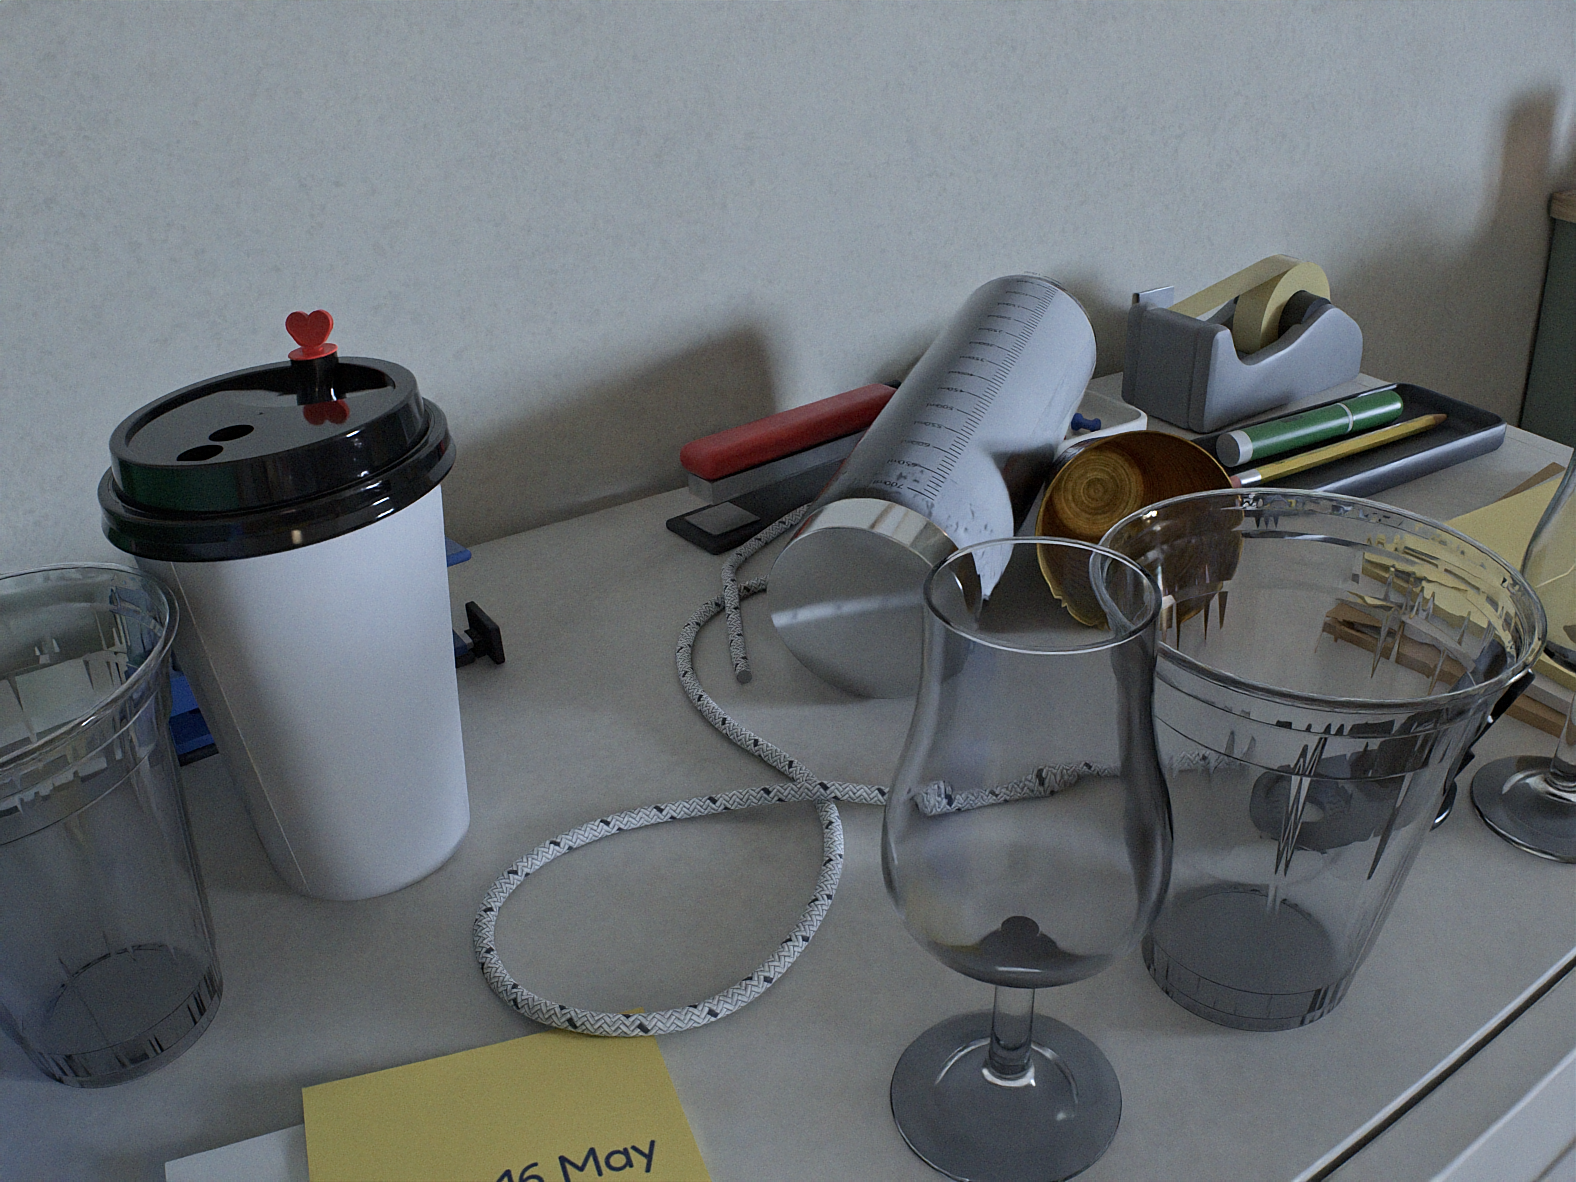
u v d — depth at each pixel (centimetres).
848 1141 26.7
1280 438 57.6
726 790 38.4
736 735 40.2
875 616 40.5
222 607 28.8
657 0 50.8
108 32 40.6
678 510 56.9
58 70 40.2
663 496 58.3
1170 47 66.0
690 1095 28.0
